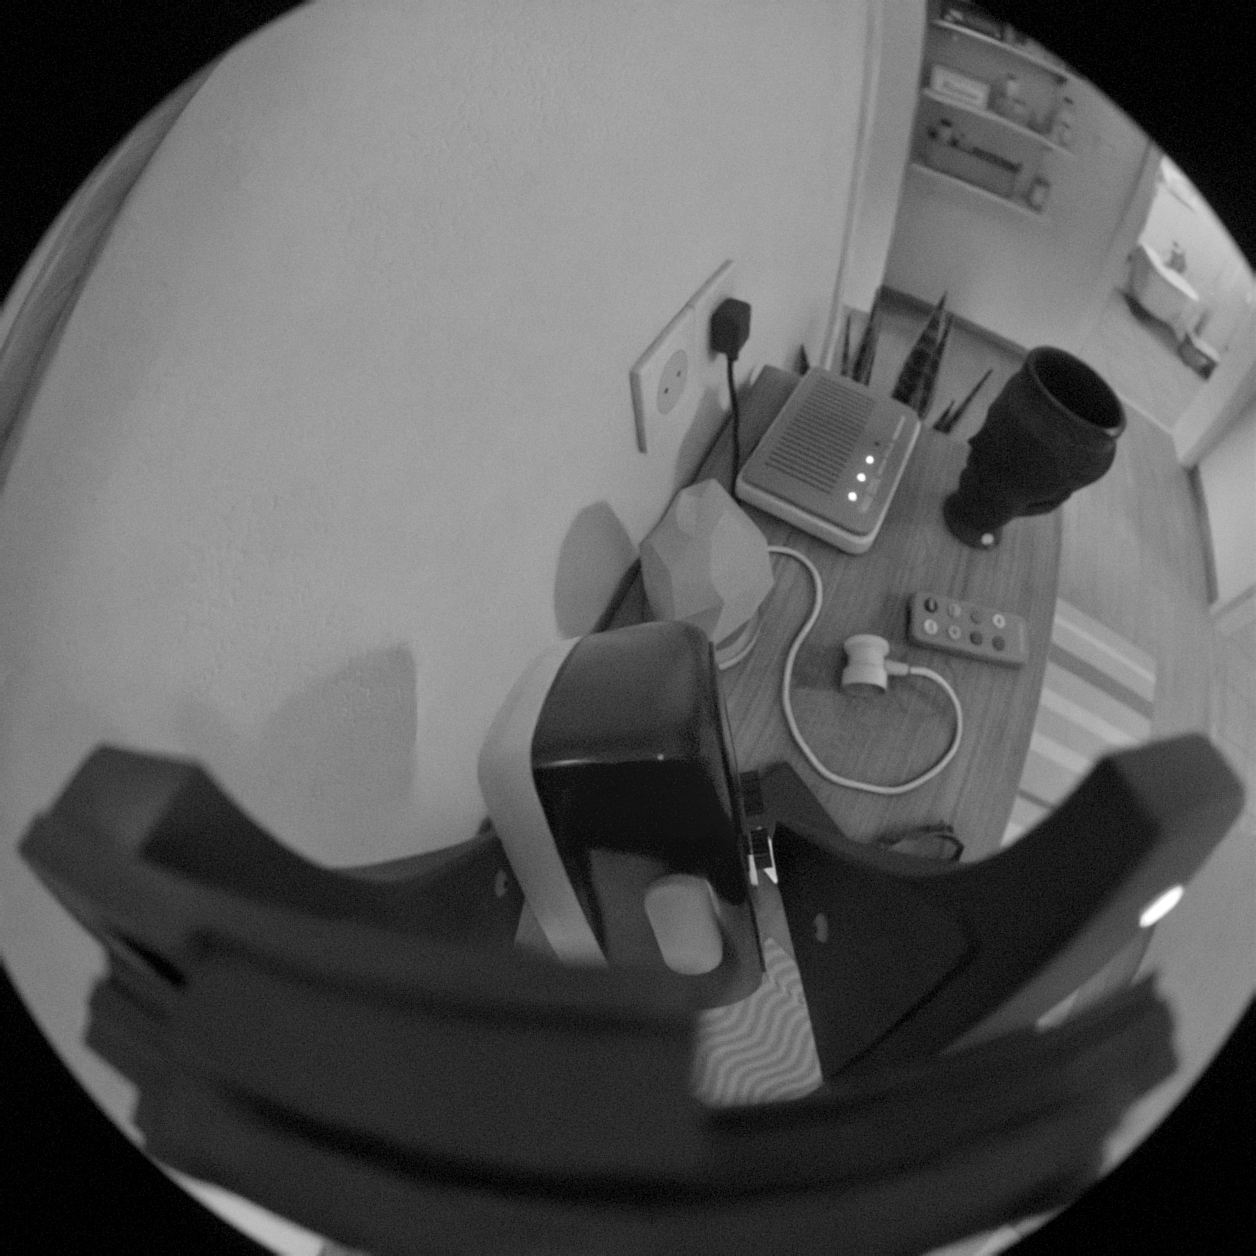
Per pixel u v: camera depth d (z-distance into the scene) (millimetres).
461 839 397
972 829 374
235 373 110
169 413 96
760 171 342
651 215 253
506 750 112
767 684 437
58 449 68
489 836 114
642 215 245
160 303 77
